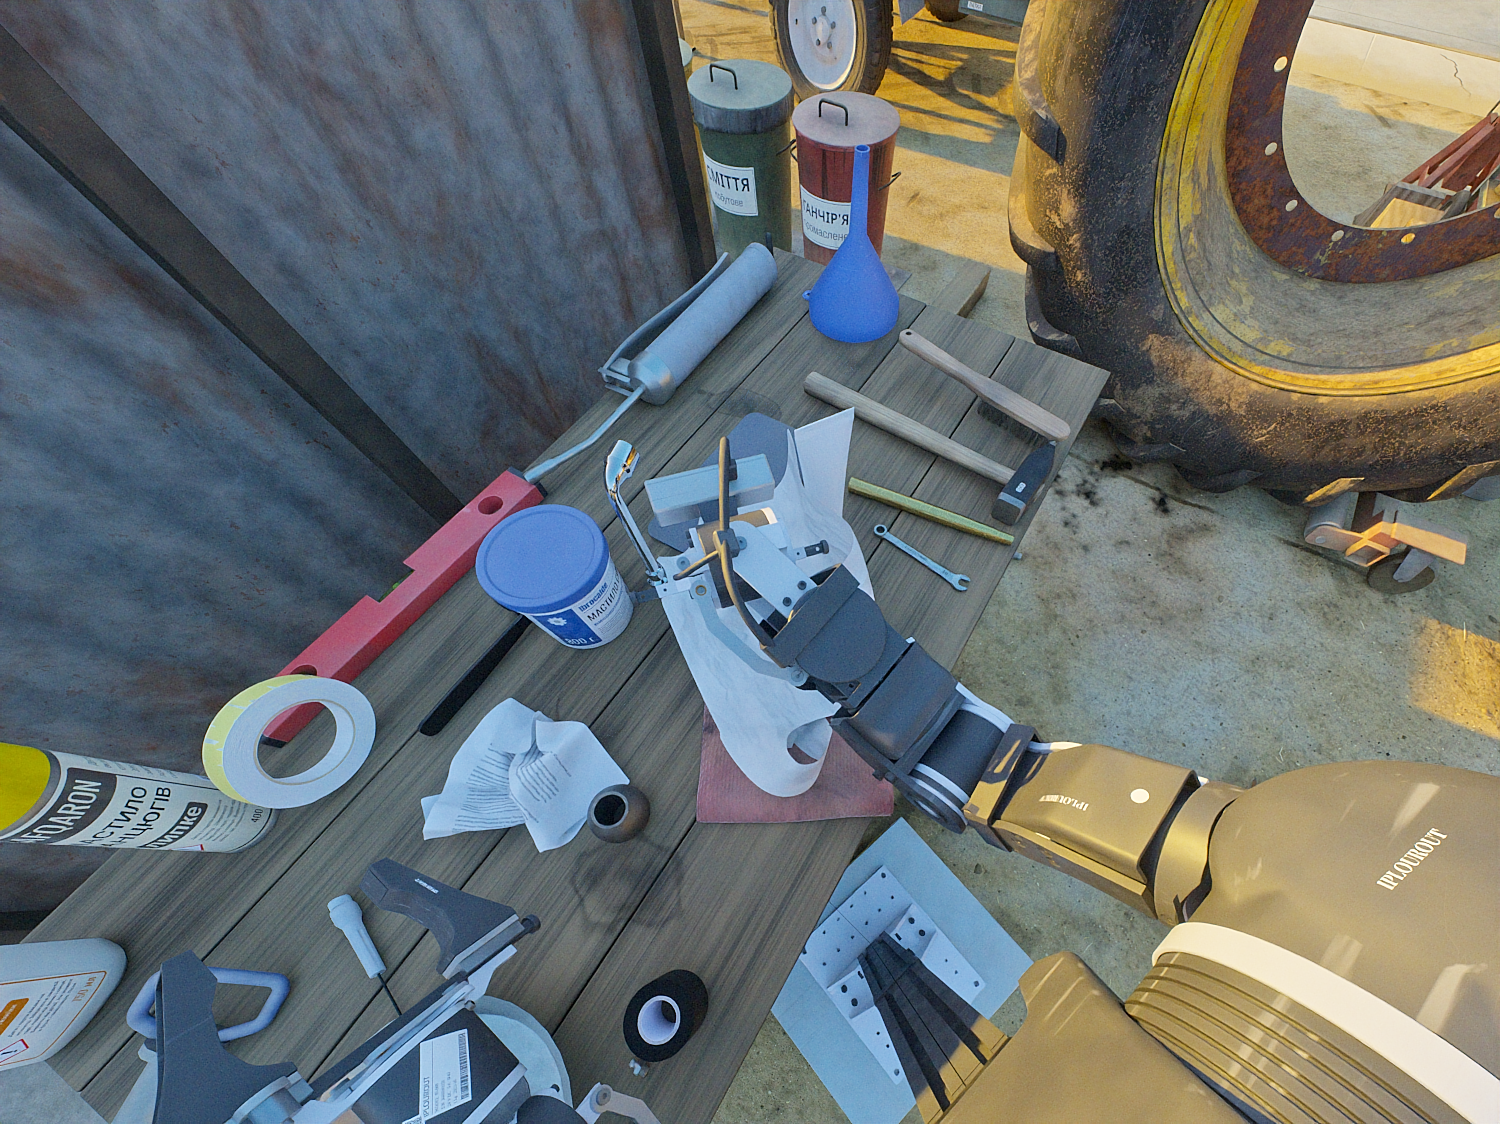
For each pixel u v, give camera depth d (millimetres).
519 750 474
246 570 768
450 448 948
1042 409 648
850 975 720
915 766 347
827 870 471
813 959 778
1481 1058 122
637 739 515
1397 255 1355
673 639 558
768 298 780
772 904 459
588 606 485
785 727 484
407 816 482
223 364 653
